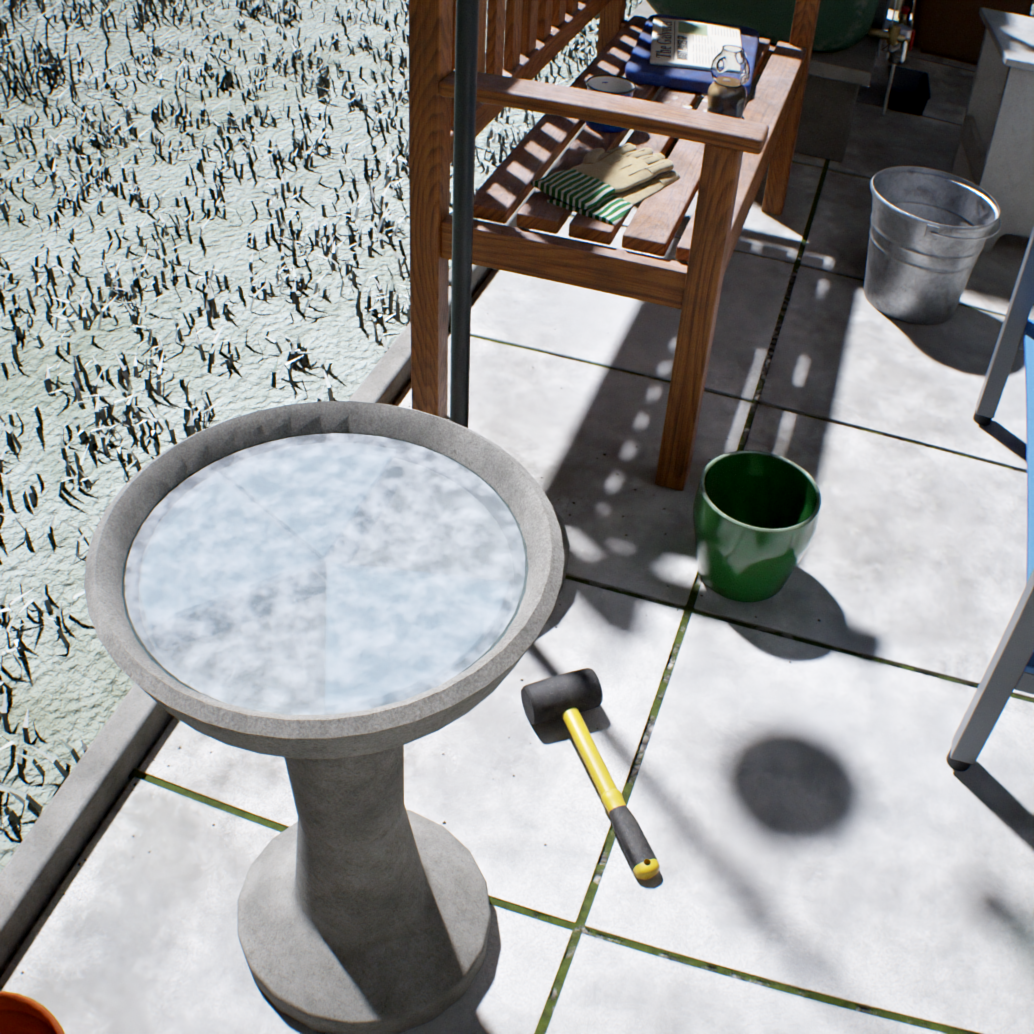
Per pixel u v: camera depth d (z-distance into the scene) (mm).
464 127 1328
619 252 1743
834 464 2036
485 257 1806
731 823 1477
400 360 2136
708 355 1801
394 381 2102
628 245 1744
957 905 1387
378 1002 1219
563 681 1571
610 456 2022
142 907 1342
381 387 2071
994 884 1410
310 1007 1216
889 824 1480
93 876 1367
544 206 1791
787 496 1797
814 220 2736
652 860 1404
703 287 1702
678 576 1811
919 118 3303
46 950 1285
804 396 2184
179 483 1000
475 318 2331
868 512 1944
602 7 2397
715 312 1745
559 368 2211
